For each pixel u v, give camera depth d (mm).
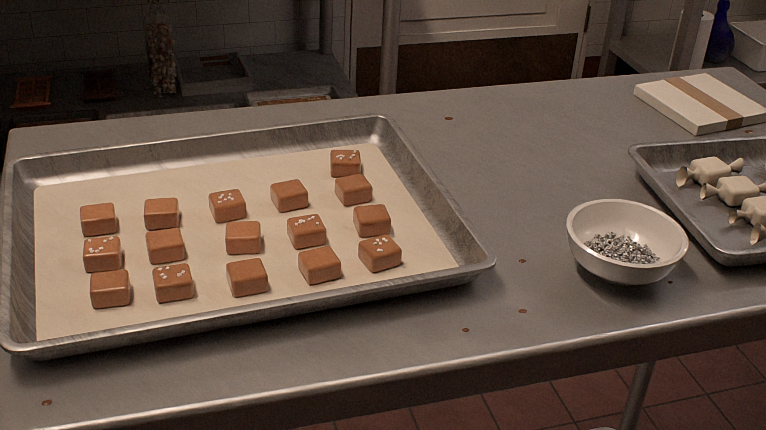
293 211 695
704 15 2585
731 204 728
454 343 578
